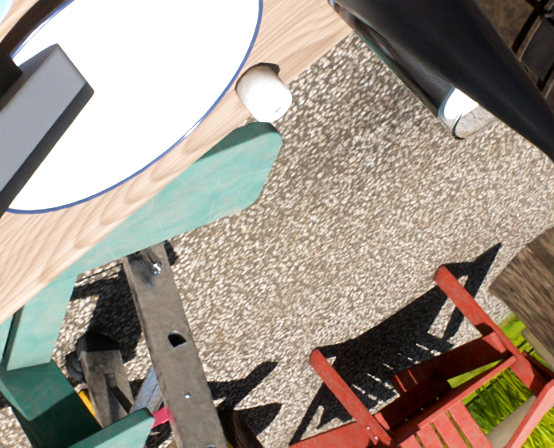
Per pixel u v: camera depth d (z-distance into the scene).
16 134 0.127
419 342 5.022
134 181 0.869
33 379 1.857
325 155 3.056
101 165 0.797
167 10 0.735
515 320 5.841
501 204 4.312
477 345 4.376
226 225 2.996
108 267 2.765
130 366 3.277
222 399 3.969
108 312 2.940
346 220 3.478
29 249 0.847
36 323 1.778
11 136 0.126
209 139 0.893
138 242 1.387
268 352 3.908
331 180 3.197
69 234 0.867
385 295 4.242
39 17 0.668
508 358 4.248
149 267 2.613
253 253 3.231
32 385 1.850
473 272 4.746
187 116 0.814
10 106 0.128
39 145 0.129
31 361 1.855
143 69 0.766
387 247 3.877
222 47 0.781
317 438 4.612
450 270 4.522
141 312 2.555
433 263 4.320
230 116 0.887
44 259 0.871
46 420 1.821
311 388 4.524
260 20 0.774
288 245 3.343
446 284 4.401
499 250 4.749
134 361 3.268
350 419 5.261
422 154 3.469
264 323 3.684
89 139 0.787
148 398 2.638
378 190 3.461
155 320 2.546
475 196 4.058
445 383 4.725
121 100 0.777
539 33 2.556
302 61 0.894
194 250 2.987
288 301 3.673
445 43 0.648
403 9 0.655
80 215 0.857
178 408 2.432
